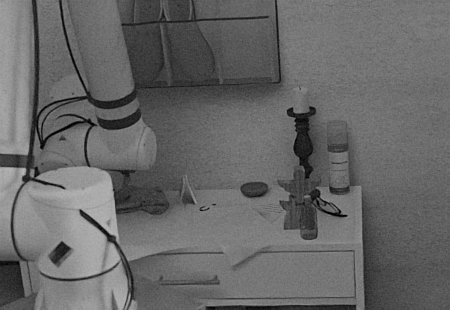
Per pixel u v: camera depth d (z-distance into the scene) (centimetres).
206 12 245.4
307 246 223.7
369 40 243.8
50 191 180.4
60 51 254.1
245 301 230.6
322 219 236.2
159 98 255.3
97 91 211.2
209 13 245.4
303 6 242.9
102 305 186.5
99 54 205.3
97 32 202.4
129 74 211.9
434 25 240.7
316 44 245.7
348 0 241.1
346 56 245.8
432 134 250.0
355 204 243.6
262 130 254.9
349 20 242.7
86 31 202.5
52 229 181.5
